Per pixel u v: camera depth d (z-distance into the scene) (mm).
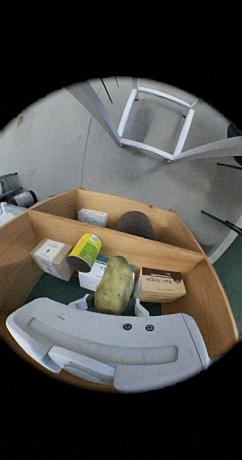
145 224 503
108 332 61
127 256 341
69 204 621
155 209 651
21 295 279
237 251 582
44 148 523
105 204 685
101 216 664
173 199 690
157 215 674
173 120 333
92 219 687
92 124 424
